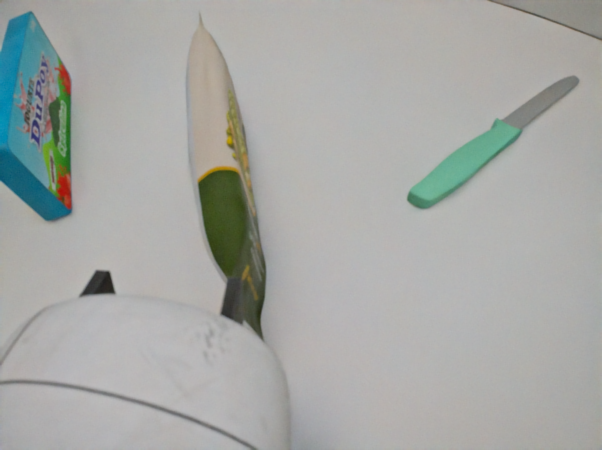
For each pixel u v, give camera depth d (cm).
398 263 23.2
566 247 23.1
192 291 22.8
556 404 19.0
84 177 26.9
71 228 25.0
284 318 22.0
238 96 29.7
